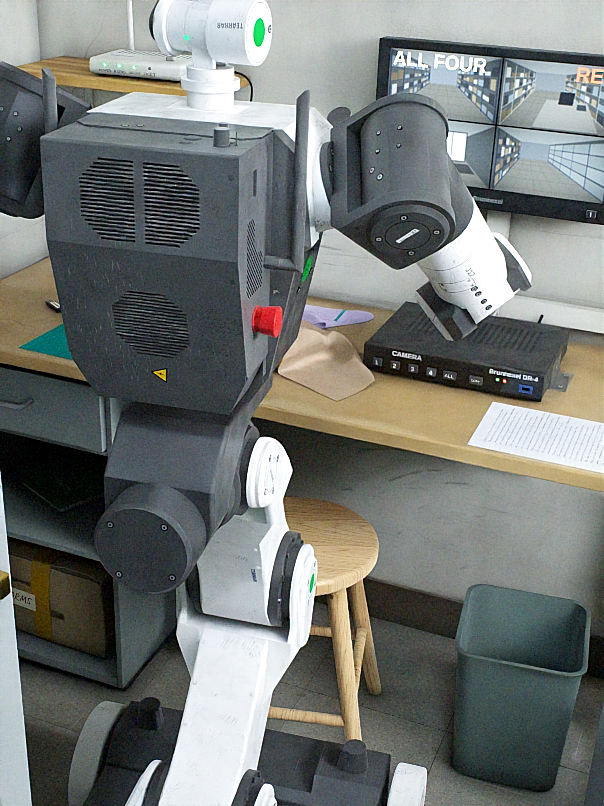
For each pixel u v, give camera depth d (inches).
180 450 48.26
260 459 52.13
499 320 80.11
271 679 65.03
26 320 82.58
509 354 74.49
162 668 92.38
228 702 63.78
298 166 42.86
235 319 43.12
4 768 37.93
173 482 47.78
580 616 83.02
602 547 88.53
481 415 70.65
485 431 68.59
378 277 86.73
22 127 47.82
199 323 43.71
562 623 84.04
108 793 70.94
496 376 72.69
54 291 88.31
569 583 90.96
